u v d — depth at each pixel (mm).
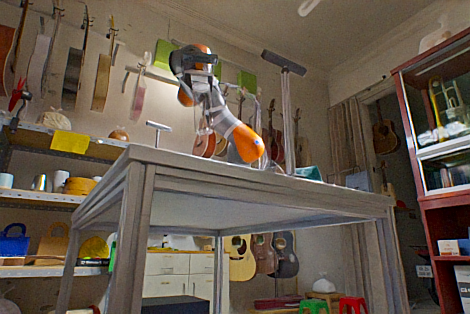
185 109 3225
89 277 2281
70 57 2254
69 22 2544
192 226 1687
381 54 4065
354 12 3554
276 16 3625
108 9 3056
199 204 964
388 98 4976
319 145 4315
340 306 2996
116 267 471
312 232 3735
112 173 623
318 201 798
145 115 2944
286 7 3490
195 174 588
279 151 3166
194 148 2938
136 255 482
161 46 3166
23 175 2236
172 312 1187
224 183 623
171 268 2241
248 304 2960
